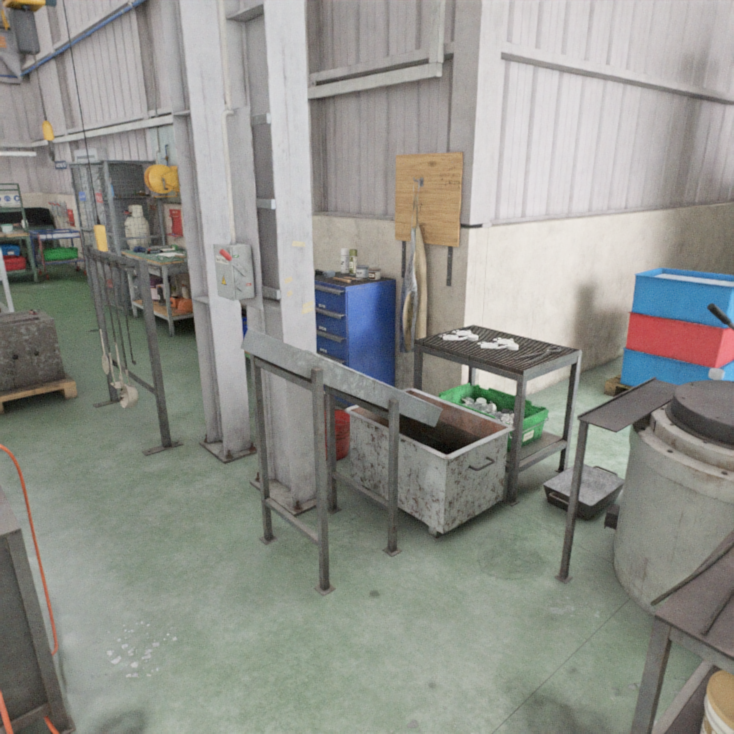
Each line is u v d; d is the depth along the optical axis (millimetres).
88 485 3403
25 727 1909
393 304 4428
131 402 4038
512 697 2010
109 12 7483
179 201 7033
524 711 1958
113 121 8237
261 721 1927
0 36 11097
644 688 1456
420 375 3554
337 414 3822
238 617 2381
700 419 2168
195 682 2076
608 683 2064
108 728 1903
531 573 2634
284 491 3291
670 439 2233
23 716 1794
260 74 2621
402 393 2580
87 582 2590
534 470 3550
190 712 1960
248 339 2452
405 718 1935
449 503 2793
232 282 2748
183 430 4132
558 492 3093
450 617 2375
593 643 2240
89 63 8878
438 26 3515
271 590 2535
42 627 1752
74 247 10692
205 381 3748
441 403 3323
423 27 3864
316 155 4956
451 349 3286
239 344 3563
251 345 2423
